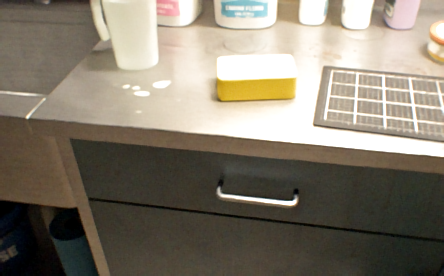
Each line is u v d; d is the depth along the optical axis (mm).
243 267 973
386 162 715
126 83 892
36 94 1428
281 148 738
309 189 798
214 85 876
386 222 811
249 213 865
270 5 1054
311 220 845
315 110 788
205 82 886
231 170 805
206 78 899
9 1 1296
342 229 846
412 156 699
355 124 751
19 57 1353
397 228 815
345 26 1072
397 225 811
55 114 809
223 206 867
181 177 840
